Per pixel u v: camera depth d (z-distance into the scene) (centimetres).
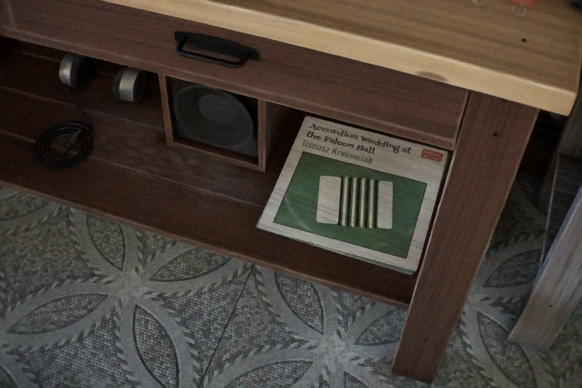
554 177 166.2
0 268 171.1
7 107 174.3
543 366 159.1
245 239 153.4
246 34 101.7
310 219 154.9
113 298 167.3
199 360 158.9
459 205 113.1
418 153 166.2
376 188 160.1
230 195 160.0
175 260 173.8
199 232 154.1
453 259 123.1
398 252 150.5
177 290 169.0
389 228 153.9
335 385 156.1
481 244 118.0
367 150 166.4
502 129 99.4
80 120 172.1
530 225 181.9
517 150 101.2
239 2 94.4
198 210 157.4
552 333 155.5
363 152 166.0
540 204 184.3
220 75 109.1
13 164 163.8
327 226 153.9
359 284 147.6
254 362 158.9
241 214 157.1
